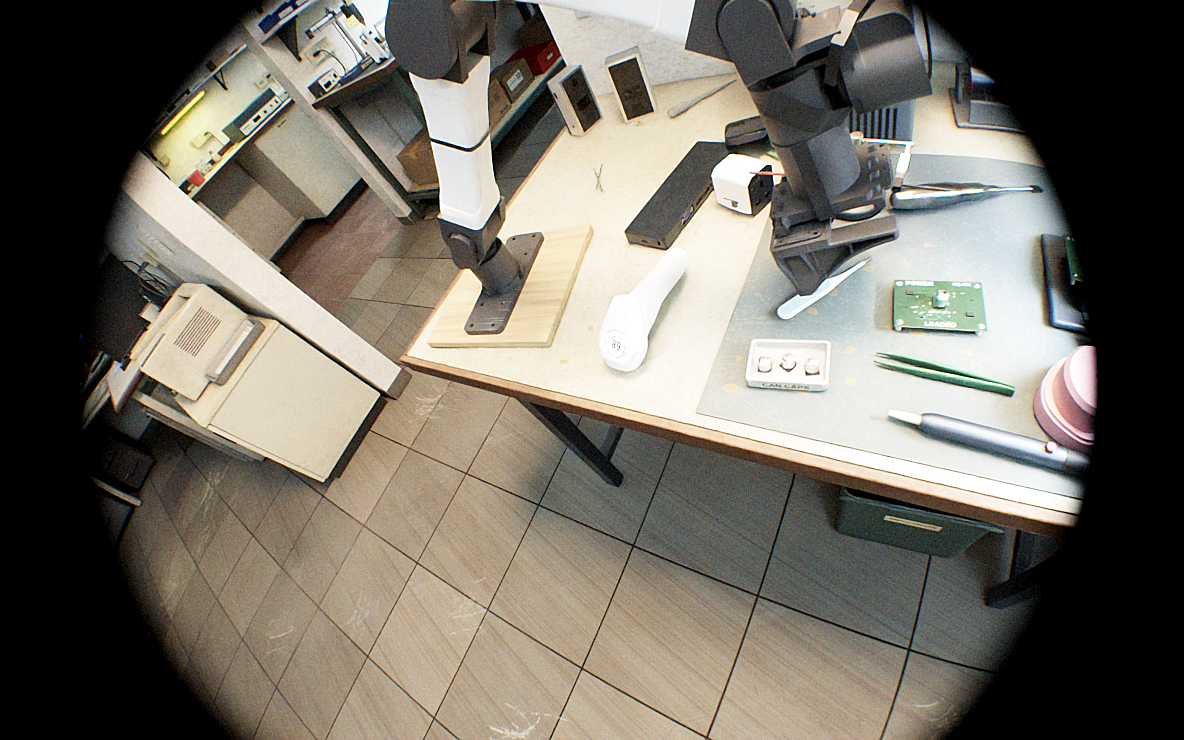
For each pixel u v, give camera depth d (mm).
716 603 1033
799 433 398
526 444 1514
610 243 653
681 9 255
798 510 1068
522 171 2597
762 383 427
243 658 1514
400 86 1854
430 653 1247
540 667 1111
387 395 1925
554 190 799
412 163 2453
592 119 861
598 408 505
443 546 1430
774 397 426
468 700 1131
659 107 816
